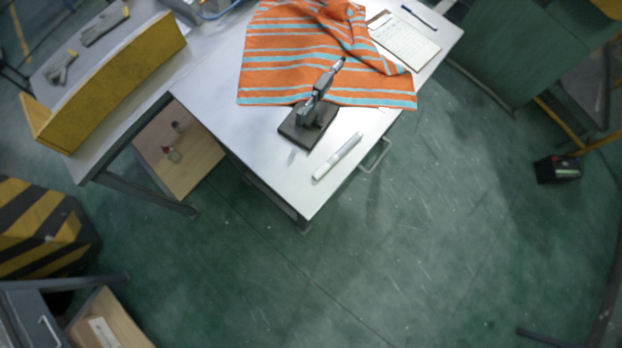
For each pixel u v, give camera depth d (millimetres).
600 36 779
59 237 959
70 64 675
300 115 468
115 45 690
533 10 990
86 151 573
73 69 667
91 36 696
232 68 609
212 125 560
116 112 608
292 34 643
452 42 657
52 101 628
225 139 549
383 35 647
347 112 572
